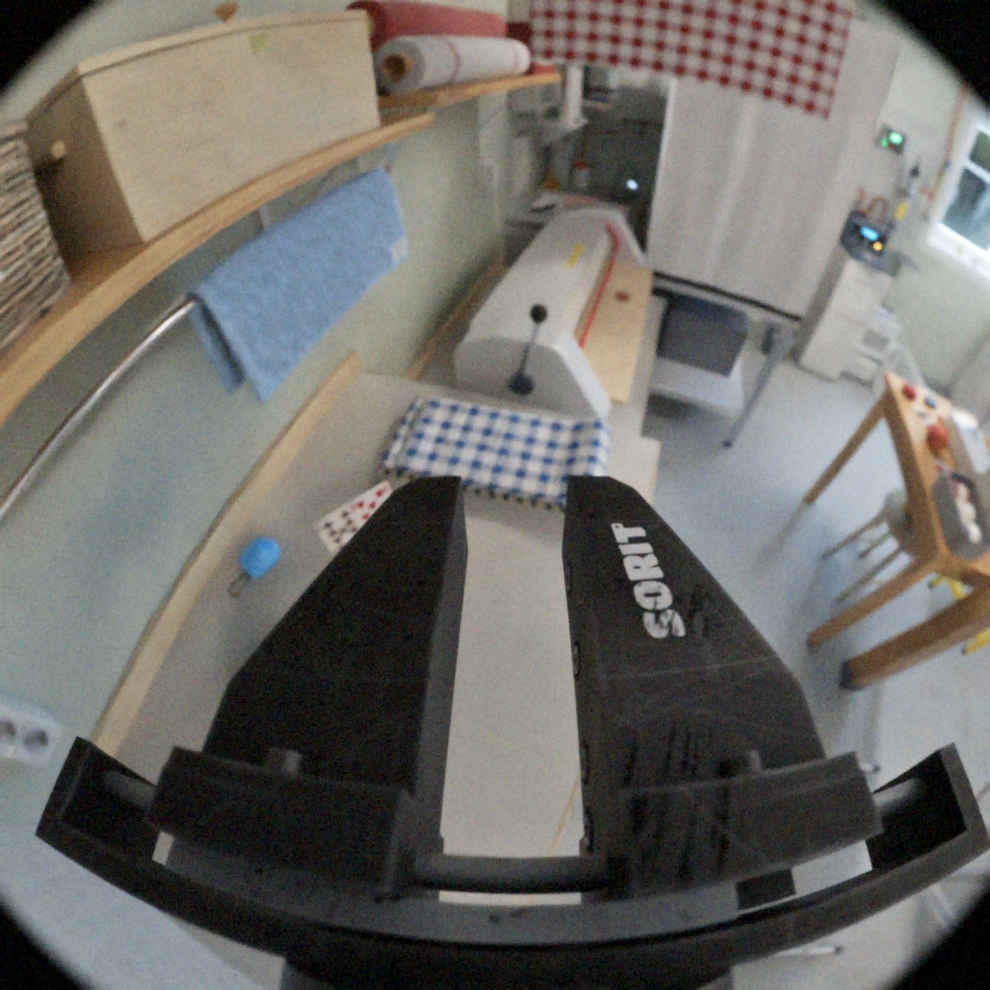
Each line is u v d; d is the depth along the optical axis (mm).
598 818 52
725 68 415
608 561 80
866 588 1469
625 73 1684
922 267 1712
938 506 821
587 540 85
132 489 459
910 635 967
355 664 65
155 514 506
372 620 72
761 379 1573
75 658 397
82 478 382
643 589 74
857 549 1577
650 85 1695
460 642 565
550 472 670
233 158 240
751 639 64
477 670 544
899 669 1020
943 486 809
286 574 624
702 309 1739
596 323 1048
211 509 612
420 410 759
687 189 1116
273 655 66
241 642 562
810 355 2164
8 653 298
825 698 1243
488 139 1069
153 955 237
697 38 392
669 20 384
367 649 67
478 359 832
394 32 391
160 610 534
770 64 377
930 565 820
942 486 813
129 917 273
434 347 1186
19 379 149
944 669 1207
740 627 66
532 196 1562
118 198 182
